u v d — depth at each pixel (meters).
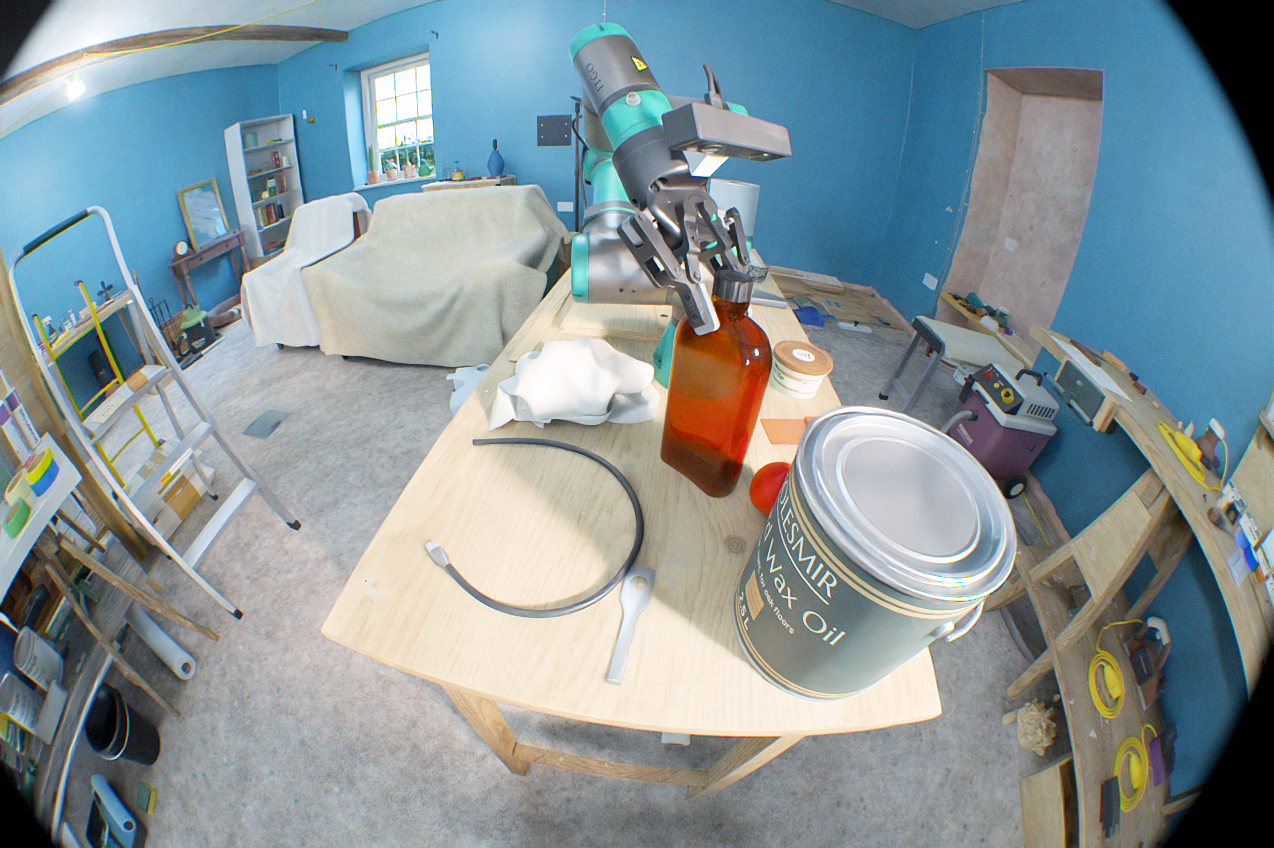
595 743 0.807
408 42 2.569
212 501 1.269
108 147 1.094
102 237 1.407
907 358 1.833
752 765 0.450
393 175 3.558
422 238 2.155
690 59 2.544
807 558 0.198
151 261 2.039
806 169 2.943
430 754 0.741
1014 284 1.835
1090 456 0.999
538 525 0.373
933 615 0.151
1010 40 0.920
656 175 0.284
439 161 3.353
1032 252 1.611
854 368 2.270
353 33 2.448
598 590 0.322
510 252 1.796
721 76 2.594
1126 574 0.435
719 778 0.526
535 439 0.458
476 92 2.907
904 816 0.545
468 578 0.324
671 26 2.378
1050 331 0.843
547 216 2.136
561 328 0.698
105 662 0.409
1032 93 1.152
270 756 0.614
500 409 0.479
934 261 2.368
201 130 2.051
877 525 0.185
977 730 0.670
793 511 0.214
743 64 2.489
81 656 0.354
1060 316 1.200
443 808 0.636
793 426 0.497
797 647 0.219
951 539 0.173
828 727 0.222
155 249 2.047
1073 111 0.870
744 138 0.236
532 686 0.255
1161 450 0.365
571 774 0.741
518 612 0.296
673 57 2.556
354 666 0.891
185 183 2.138
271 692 0.762
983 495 0.195
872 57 2.148
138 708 0.510
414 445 1.632
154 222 1.939
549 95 2.892
